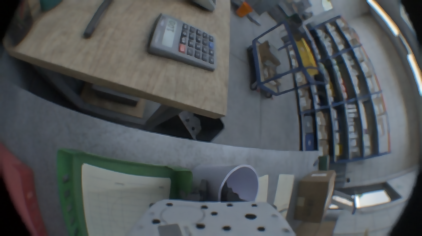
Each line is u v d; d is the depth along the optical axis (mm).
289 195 418
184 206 82
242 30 2172
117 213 134
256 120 1775
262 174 339
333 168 1967
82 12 133
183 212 72
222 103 281
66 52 119
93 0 146
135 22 203
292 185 442
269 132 1908
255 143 1670
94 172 134
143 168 183
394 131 735
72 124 132
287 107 2488
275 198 359
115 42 177
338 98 2253
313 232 348
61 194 67
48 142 95
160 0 246
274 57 1724
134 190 163
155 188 183
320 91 2661
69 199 82
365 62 1377
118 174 156
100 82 171
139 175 176
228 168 165
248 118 1686
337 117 2156
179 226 55
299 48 1313
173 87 226
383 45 922
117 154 168
